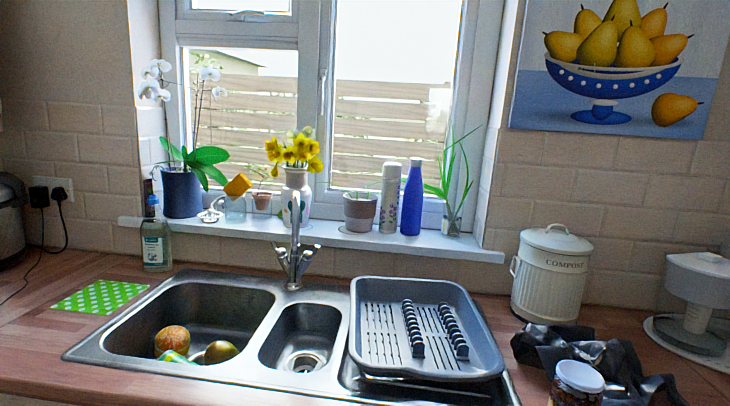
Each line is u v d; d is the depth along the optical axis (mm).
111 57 1182
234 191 1257
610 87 1006
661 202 1063
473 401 745
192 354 1061
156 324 1064
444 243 1193
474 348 889
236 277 1197
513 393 760
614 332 1010
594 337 935
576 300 981
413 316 948
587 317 1079
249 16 1258
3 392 737
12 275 1133
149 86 1182
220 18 1272
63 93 1229
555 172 1082
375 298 1090
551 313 985
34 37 1199
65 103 1228
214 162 1269
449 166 1245
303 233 1210
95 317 943
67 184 1281
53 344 834
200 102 1238
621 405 677
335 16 1242
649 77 989
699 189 1044
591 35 985
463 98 1230
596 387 629
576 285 967
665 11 952
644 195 1067
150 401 696
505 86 1058
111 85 1202
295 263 1128
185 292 1153
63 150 1265
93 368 768
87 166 1267
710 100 983
